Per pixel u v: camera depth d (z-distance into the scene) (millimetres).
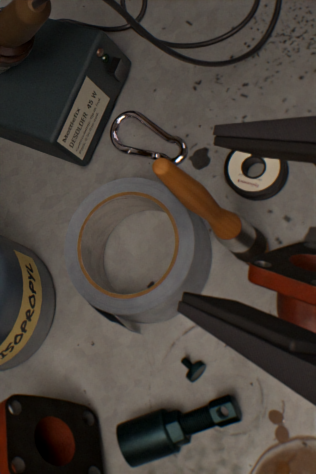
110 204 627
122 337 622
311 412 531
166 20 713
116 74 679
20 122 663
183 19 703
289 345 120
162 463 570
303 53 631
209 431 561
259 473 533
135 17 732
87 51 654
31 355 653
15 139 718
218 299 149
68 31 673
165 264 626
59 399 594
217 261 604
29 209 715
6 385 660
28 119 660
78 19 768
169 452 547
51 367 645
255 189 593
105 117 693
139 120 679
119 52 683
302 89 620
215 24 684
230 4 683
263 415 546
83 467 569
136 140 682
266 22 658
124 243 652
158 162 428
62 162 715
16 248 647
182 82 680
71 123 652
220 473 547
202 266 587
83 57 654
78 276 611
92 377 623
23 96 672
